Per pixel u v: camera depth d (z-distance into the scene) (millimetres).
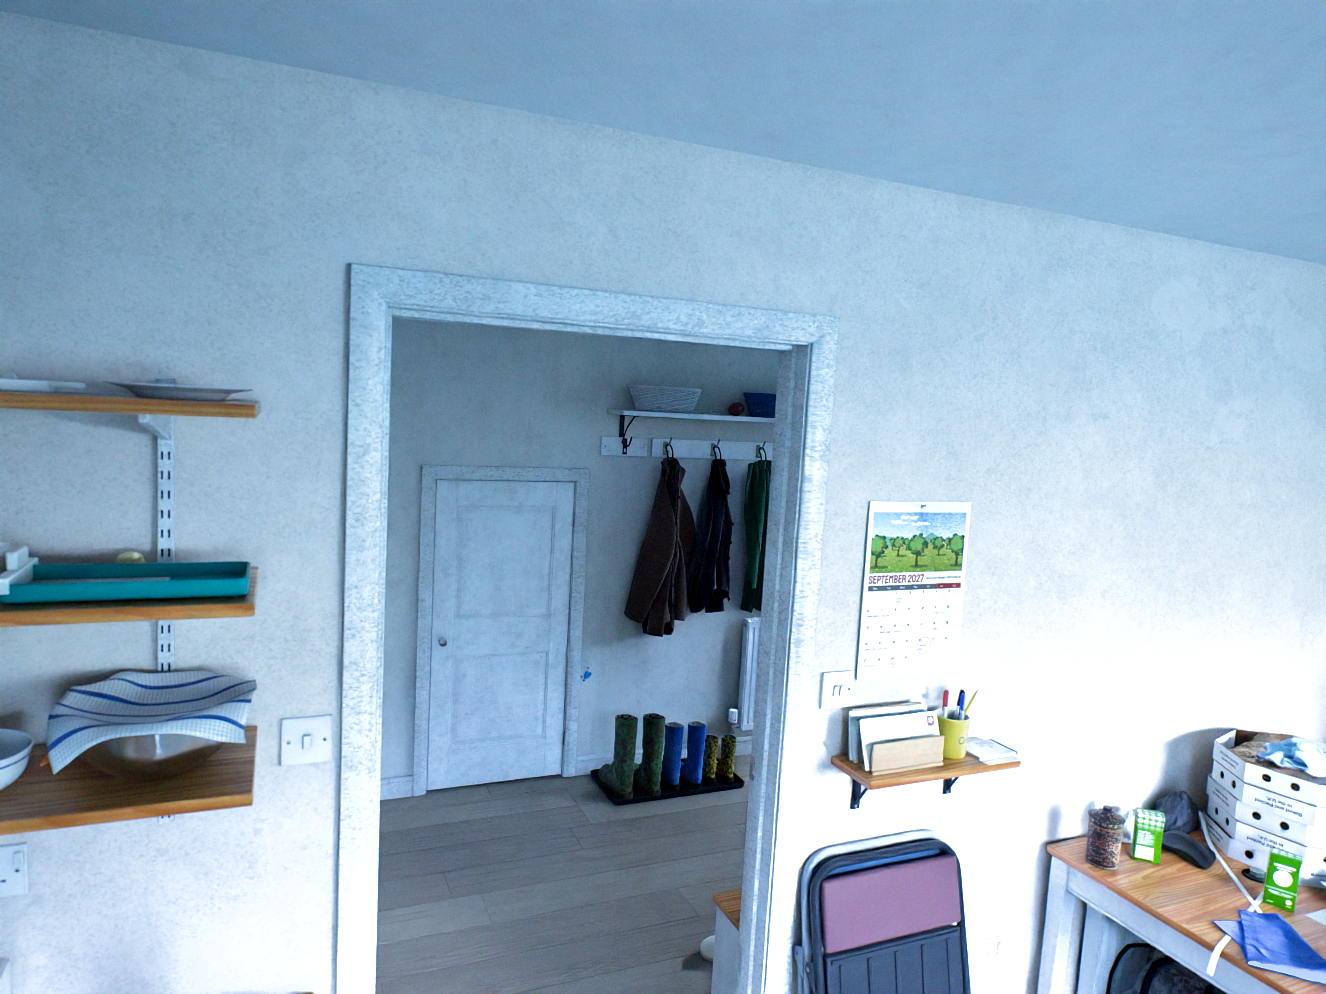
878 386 1951
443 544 3913
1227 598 2525
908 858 2097
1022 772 2272
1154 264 2251
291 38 1302
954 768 1978
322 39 1300
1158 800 2453
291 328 1462
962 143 1616
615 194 1658
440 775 4030
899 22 1139
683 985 2775
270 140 1417
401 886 3242
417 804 3896
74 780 1254
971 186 1906
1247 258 2391
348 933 1600
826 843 2041
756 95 1430
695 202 1725
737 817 3943
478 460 3931
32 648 1367
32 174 1298
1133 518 2329
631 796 4045
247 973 1553
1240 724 2617
